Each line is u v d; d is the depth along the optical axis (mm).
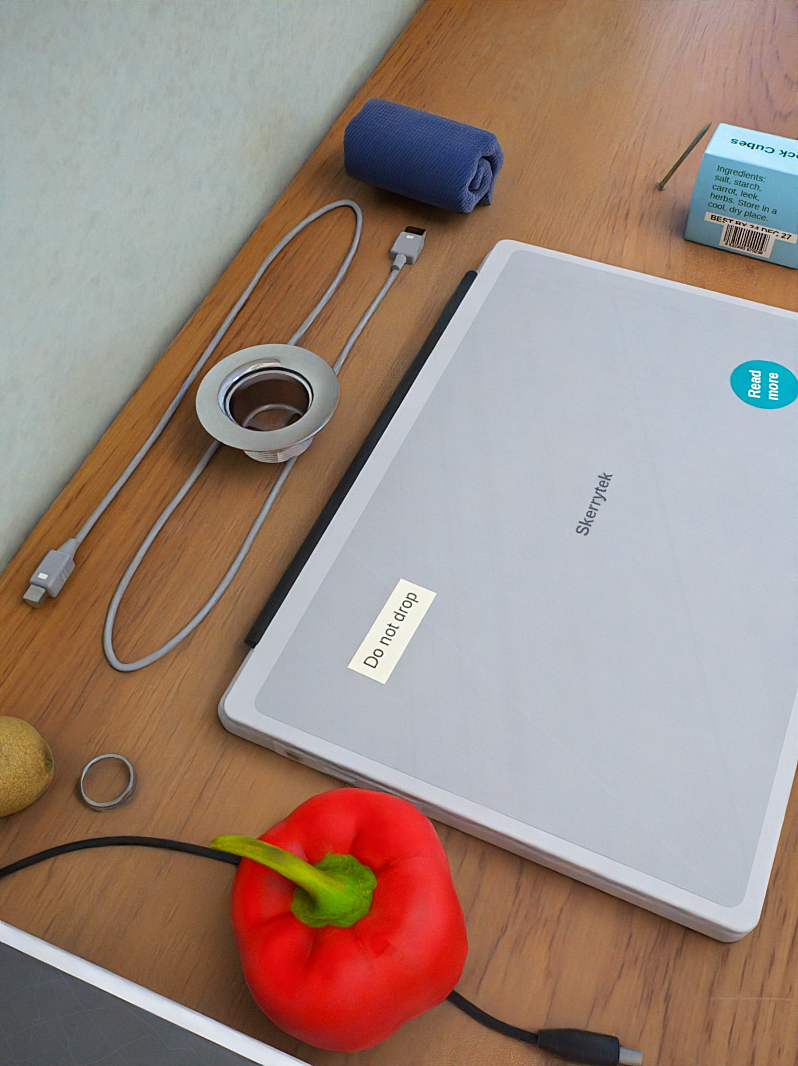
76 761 448
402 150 617
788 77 727
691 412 521
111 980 256
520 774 413
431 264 627
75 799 437
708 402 524
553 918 401
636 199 655
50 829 430
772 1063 369
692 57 747
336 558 478
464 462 508
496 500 493
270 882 355
